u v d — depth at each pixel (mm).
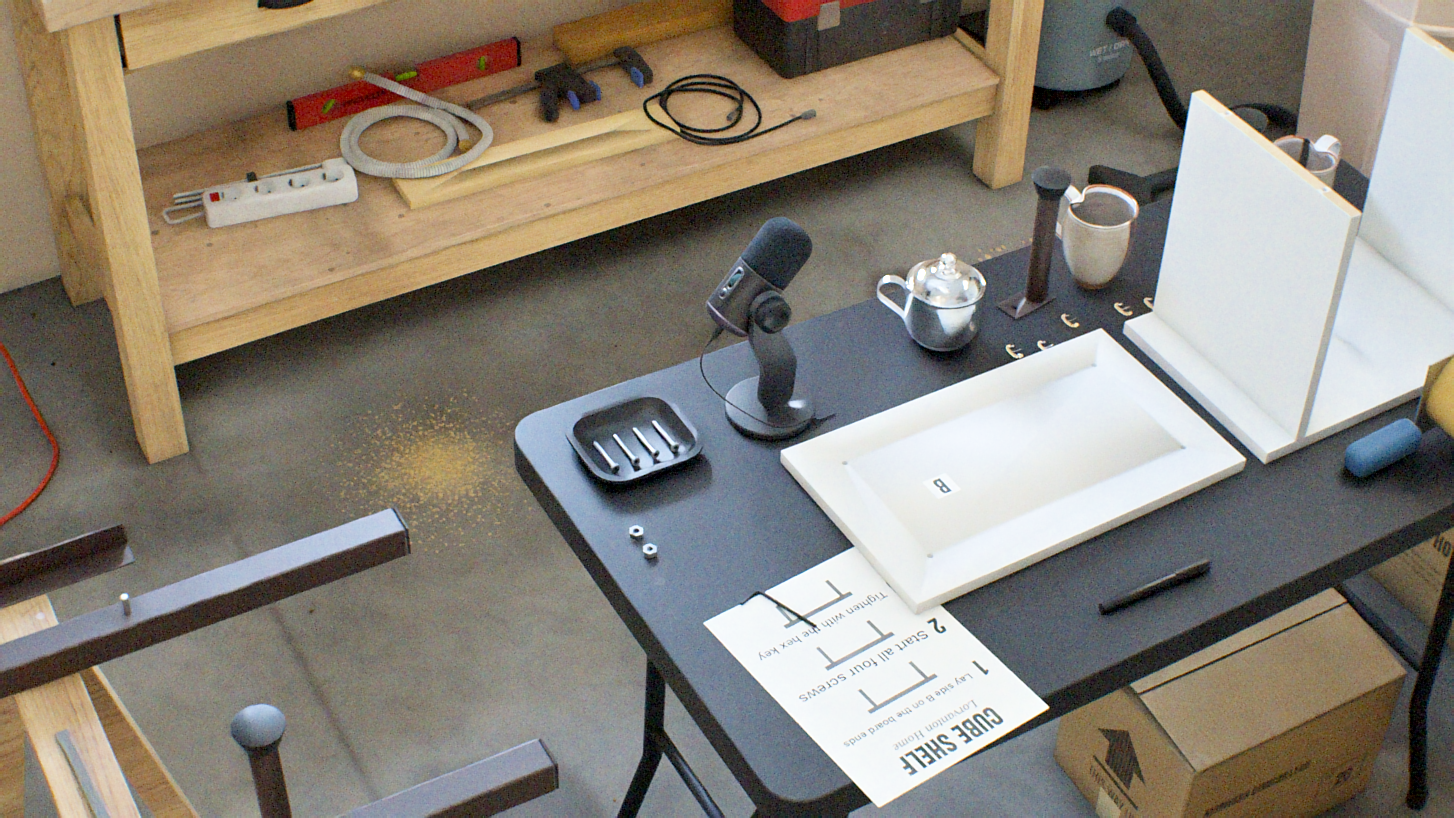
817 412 2296
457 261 3416
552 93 3667
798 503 2184
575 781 2833
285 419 3396
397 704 2931
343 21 3687
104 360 3503
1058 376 2327
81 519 3202
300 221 3401
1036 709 1968
